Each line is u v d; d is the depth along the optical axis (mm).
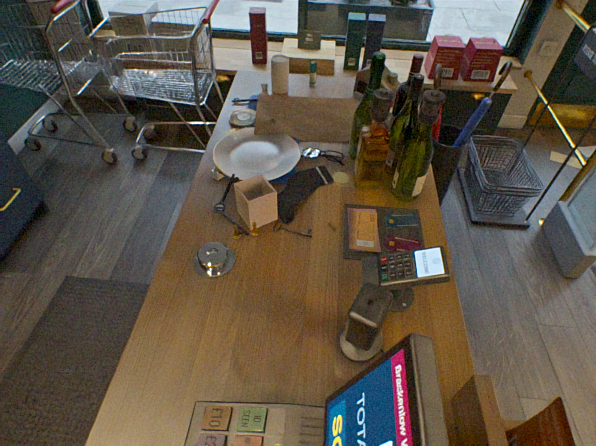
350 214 1054
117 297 1906
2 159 1900
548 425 605
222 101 2589
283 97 1451
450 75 2475
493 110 2592
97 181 2464
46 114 2686
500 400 1644
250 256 962
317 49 2510
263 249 978
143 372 767
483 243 2215
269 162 1189
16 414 1549
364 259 871
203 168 1177
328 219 1052
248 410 661
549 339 1835
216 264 906
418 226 1036
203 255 919
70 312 1846
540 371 1732
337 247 989
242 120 1328
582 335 1854
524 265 2119
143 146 2501
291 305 874
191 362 782
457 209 2390
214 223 1031
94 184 2445
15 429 1514
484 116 2629
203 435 647
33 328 1799
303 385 758
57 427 1521
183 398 736
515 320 1896
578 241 1985
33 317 1835
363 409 473
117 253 2095
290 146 1230
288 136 1258
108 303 1883
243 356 793
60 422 1533
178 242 985
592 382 1708
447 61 2418
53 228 2198
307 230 1024
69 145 2696
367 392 476
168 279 911
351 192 1126
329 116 1382
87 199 2357
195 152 2471
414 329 844
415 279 789
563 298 1987
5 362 1693
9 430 1511
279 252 973
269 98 1434
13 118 2582
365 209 1068
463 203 2427
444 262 788
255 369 776
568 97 2810
